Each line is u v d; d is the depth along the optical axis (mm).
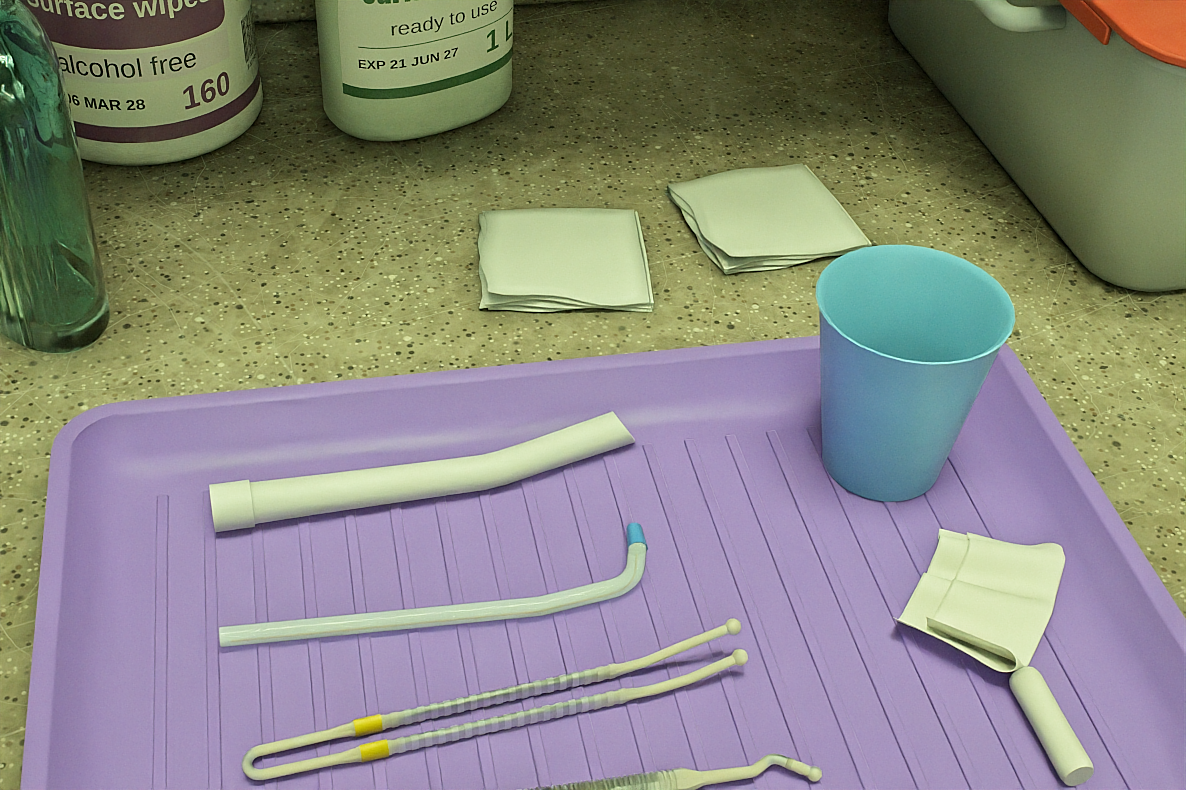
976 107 737
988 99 723
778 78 785
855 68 797
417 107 712
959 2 735
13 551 517
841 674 488
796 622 504
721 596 511
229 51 689
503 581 511
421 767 455
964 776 460
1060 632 506
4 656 484
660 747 464
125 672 477
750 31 823
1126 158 617
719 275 654
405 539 524
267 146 716
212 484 521
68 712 451
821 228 674
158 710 465
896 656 495
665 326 625
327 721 466
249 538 522
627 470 556
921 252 541
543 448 544
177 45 666
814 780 453
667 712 474
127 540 519
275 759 454
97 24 650
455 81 714
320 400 552
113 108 676
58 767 433
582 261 647
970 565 518
